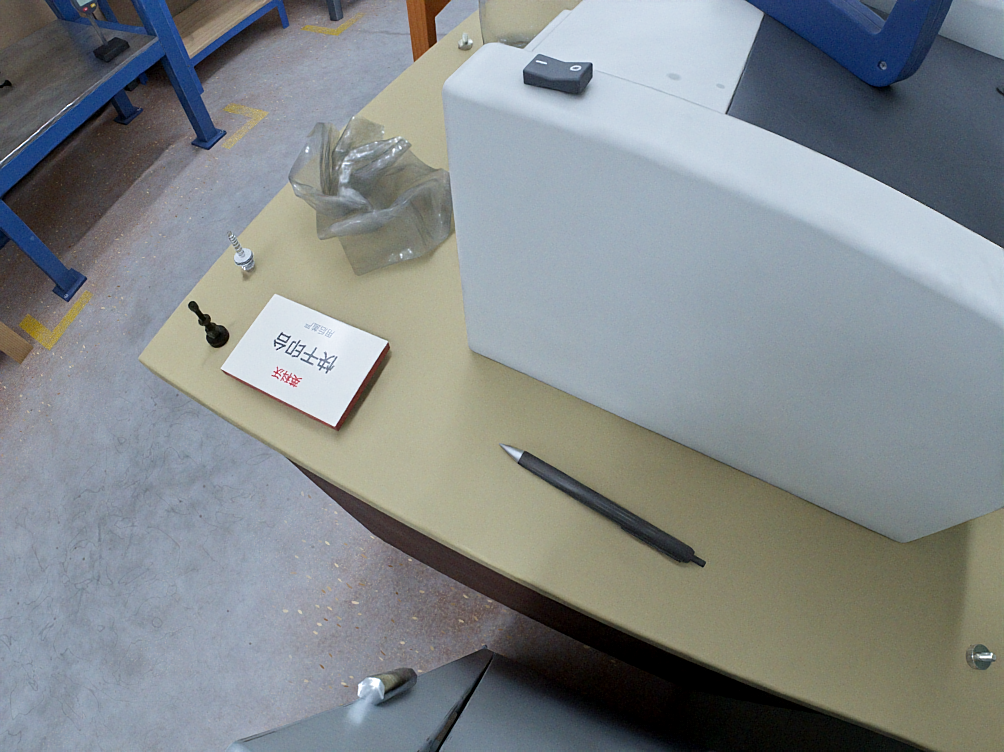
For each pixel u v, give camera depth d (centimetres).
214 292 38.2
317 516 104.7
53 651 88.3
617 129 17.3
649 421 32.5
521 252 24.7
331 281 38.7
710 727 74.1
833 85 24.6
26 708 83.0
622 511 30.6
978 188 21.7
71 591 94.2
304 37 185.4
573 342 29.1
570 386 33.5
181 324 37.0
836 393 22.1
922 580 29.2
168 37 121.5
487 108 18.4
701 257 19.8
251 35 188.7
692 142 17.1
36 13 131.2
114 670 87.9
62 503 102.8
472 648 94.3
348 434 33.4
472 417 34.1
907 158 22.2
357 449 33.0
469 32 54.7
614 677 92.1
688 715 85.1
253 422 33.6
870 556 30.1
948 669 26.6
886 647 27.5
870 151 22.1
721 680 51.8
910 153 22.4
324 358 34.2
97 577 96.1
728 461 32.0
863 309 17.7
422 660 93.1
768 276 18.9
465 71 18.7
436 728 12.0
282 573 99.3
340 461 32.6
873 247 15.6
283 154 152.4
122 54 115.0
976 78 27.0
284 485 107.3
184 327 36.8
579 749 18.5
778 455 28.7
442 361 35.8
